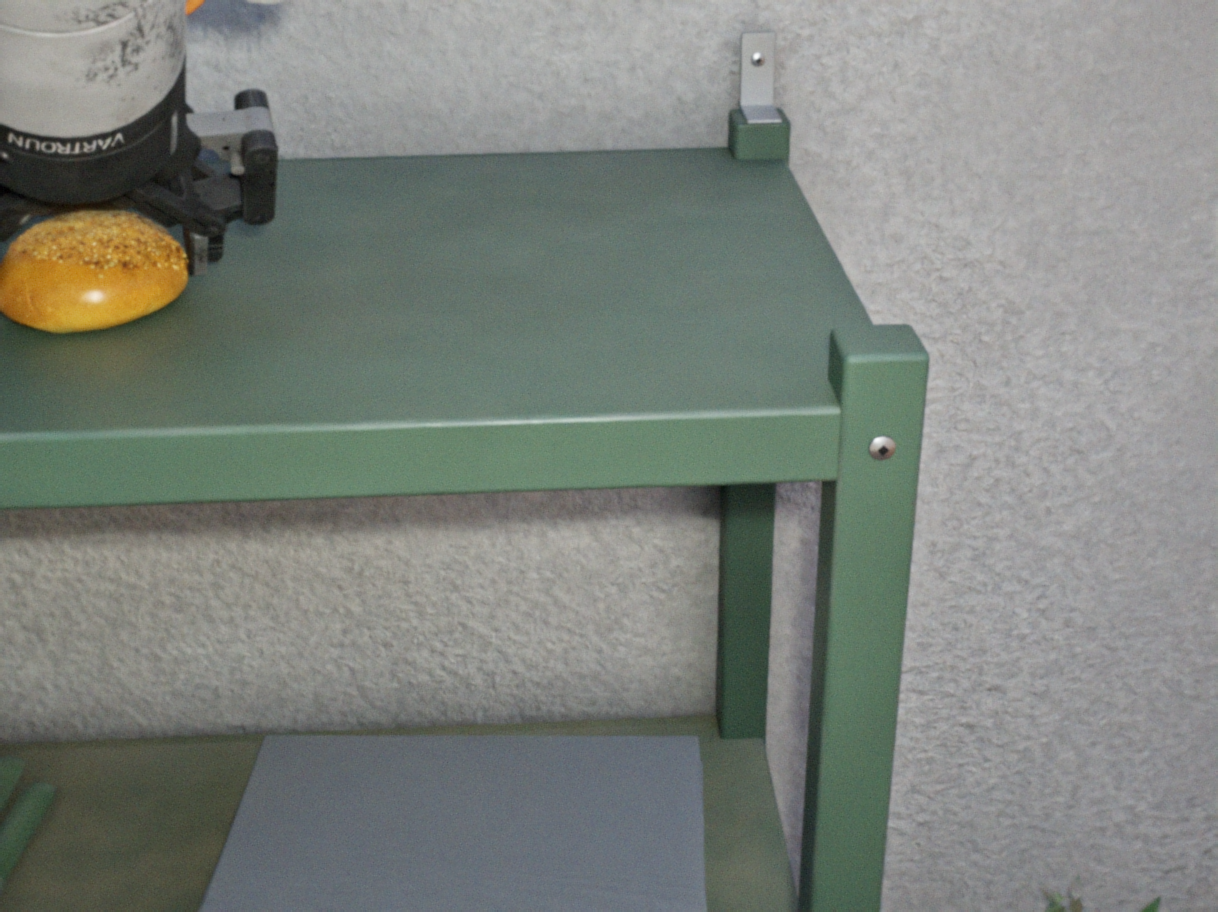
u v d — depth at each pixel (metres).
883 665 0.569
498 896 0.796
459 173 0.779
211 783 0.937
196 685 0.973
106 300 0.580
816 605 0.584
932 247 0.860
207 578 0.937
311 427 0.515
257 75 0.797
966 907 1.094
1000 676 1.001
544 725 0.984
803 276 0.636
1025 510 0.943
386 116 0.811
